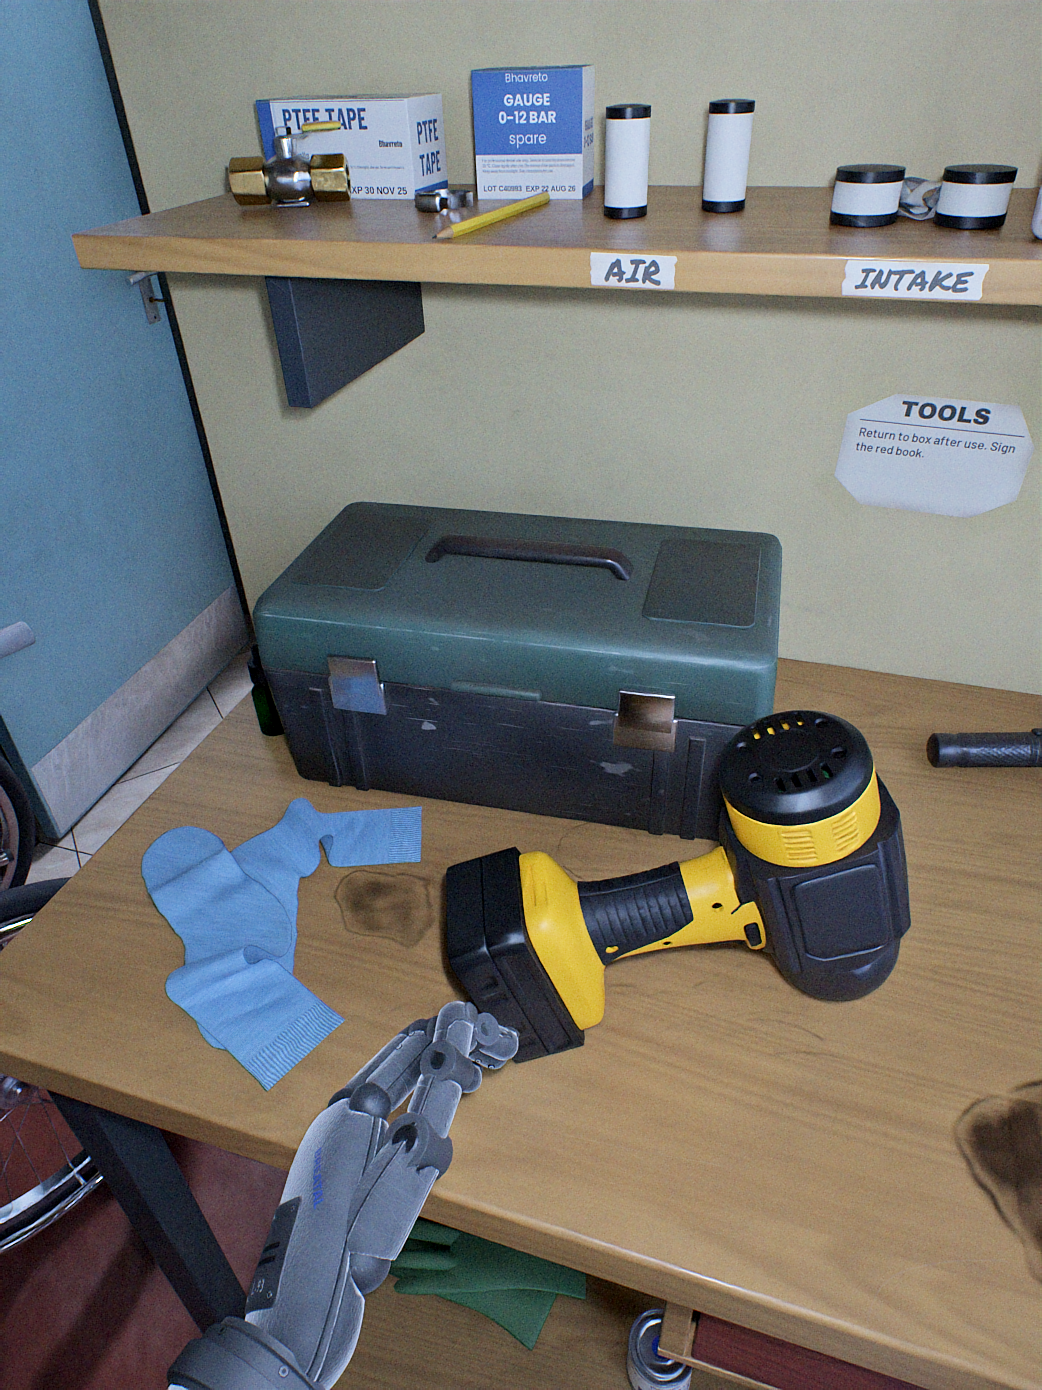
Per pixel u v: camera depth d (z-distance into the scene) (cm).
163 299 202.5
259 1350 33.2
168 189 84.1
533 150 65.0
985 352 71.0
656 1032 58.0
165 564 222.3
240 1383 32.1
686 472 84.3
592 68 64.6
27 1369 120.7
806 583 87.0
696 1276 46.7
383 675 68.7
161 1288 128.1
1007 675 86.0
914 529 80.8
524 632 64.2
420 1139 37.8
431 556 72.4
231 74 76.5
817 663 90.9
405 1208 36.7
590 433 85.0
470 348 83.9
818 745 46.8
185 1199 83.2
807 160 67.4
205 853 71.8
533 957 49.8
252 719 86.3
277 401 93.6
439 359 85.4
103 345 192.5
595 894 52.8
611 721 66.0
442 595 68.4
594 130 70.6
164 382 212.7
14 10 160.8
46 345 177.9
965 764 76.1
